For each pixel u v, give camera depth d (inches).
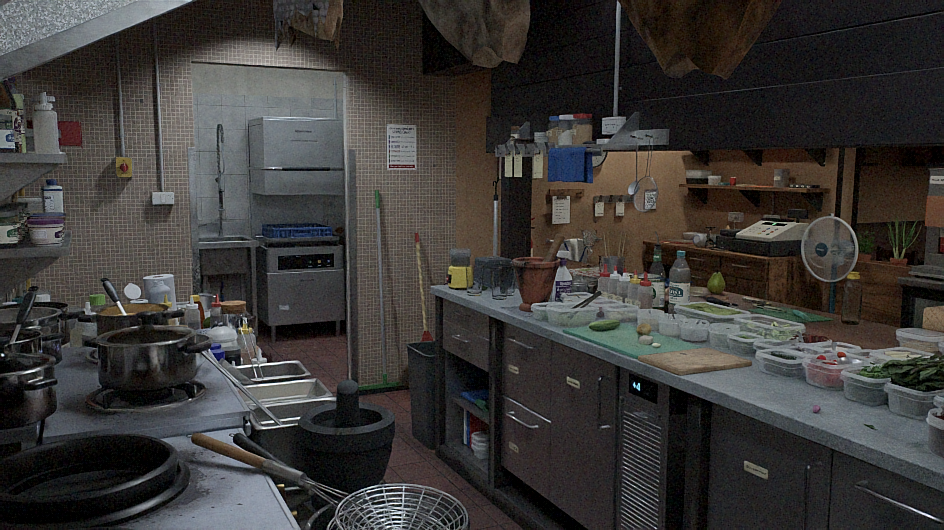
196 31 184.26
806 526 77.45
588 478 114.41
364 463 64.44
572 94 147.72
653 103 125.11
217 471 57.85
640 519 104.58
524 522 130.61
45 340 75.39
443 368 159.73
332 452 63.58
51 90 173.16
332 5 29.42
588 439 113.89
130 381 67.62
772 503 83.30
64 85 174.10
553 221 229.28
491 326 137.52
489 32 16.26
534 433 127.96
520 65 164.64
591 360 112.17
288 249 262.53
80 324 95.06
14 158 99.05
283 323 264.67
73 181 176.95
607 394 109.07
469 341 146.21
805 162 215.56
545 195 229.64
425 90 210.06
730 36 10.55
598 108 138.48
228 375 75.26
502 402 137.56
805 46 100.06
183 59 183.75
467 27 16.48
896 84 88.01
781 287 204.69
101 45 176.27
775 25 104.17
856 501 74.11
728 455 88.71
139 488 51.31
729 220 239.82
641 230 245.93
